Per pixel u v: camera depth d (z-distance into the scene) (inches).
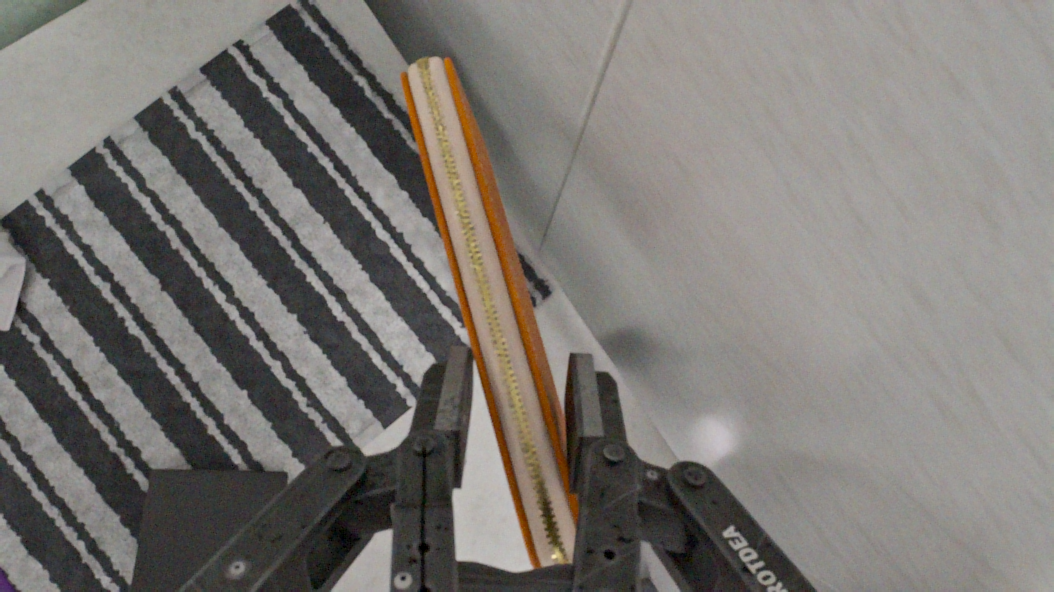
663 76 7.22
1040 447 5.29
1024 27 3.40
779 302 8.03
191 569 12.90
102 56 14.57
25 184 14.14
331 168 14.52
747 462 14.11
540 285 14.60
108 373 13.71
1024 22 3.39
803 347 8.19
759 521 16.59
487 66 13.57
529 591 4.28
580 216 14.21
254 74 14.62
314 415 13.94
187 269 14.06
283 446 13.82
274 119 14.54
